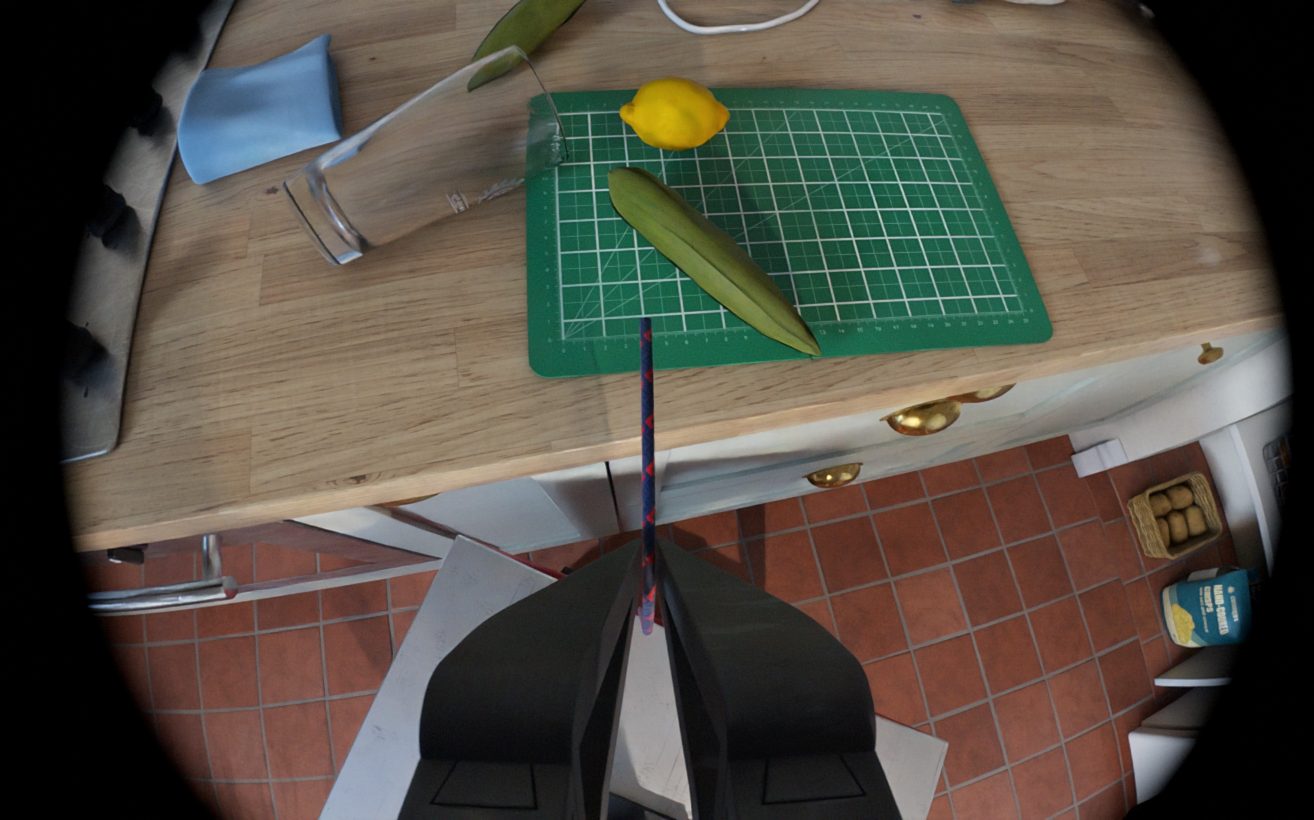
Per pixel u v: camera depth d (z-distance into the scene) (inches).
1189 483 50.55
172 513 10.88
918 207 15.15
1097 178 16.57
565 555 45.58
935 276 14.35
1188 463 53.02
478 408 12.29
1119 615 46.82
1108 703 43.98
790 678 2.63
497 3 17.28
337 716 39.75
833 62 17.28
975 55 18.23
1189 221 16.44
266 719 39.01
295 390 12.10
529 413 12.33
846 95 16.57
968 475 50.61
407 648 17.20
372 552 26.67
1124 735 42.90
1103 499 50.77
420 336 12.80
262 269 13.14
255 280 13.02
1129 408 41.22
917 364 13.50
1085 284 14.90
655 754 16.69
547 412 12.37
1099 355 14.48
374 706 16.48
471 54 16.28
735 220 14.48
